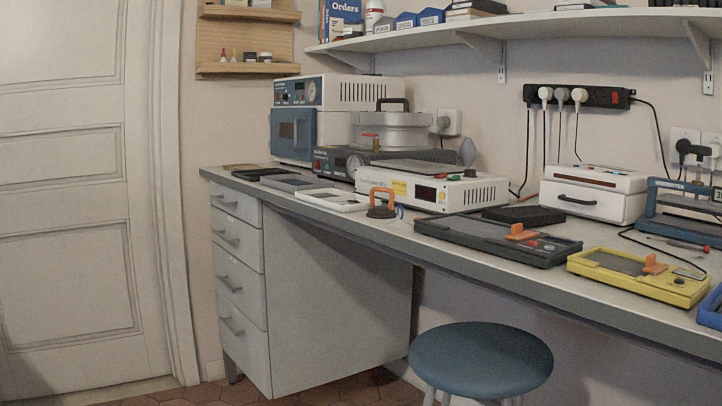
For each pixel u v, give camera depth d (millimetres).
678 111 953
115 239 1689
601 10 856
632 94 1051
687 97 925
